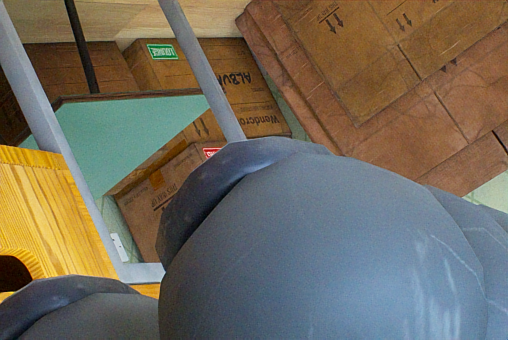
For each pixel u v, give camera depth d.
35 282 0.059
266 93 3.425
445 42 2.992
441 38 2.994
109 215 3.241
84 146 2.278
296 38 3.215
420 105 3.094
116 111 2.182
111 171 2.498
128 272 1.221
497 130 3.025
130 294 0.061
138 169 3.059
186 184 0.051
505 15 2.895
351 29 3.114
